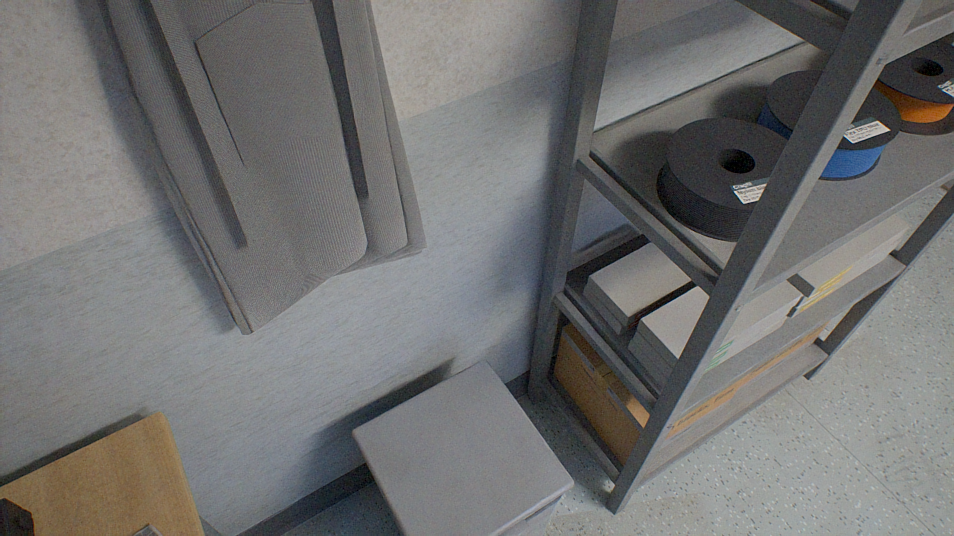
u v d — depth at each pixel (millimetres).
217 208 698
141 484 835
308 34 605
